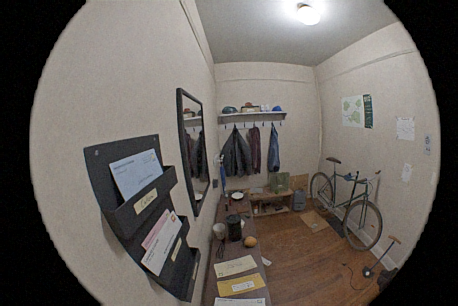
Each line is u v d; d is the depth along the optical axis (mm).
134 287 87
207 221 873
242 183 2310
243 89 2062
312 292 496
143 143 295
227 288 381
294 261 1021
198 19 779
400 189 446
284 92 2076
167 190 326
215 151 1682
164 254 239
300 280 720
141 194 210
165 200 372
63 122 57
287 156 2250
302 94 2082
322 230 1386
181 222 432
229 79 2012
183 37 533
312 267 839
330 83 1657
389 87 542
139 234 203
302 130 2183
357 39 698
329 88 1718
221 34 1163
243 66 1996
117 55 154
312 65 1897
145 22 200
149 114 328
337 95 1559
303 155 2255
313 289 530
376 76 692
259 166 2209
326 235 1259
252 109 1942
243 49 1560
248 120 2126
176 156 515
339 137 1668
